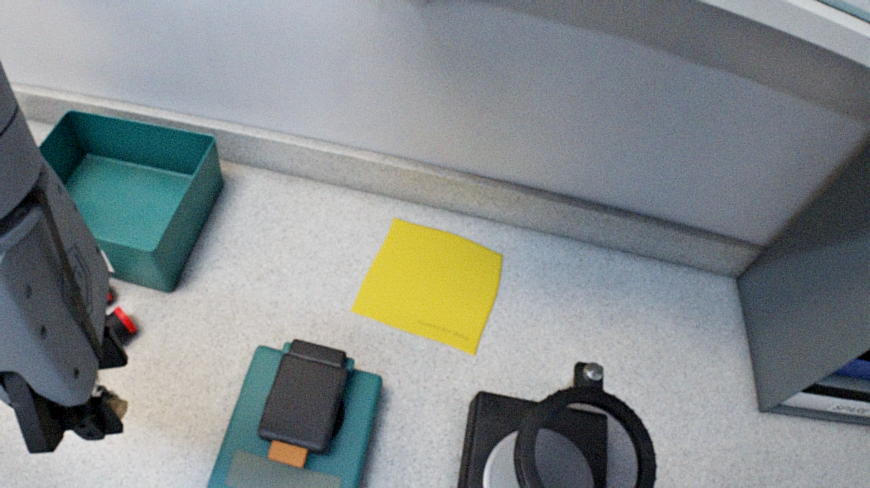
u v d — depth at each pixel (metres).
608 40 0.534
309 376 0.526
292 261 0.709
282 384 0.518
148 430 0.552
